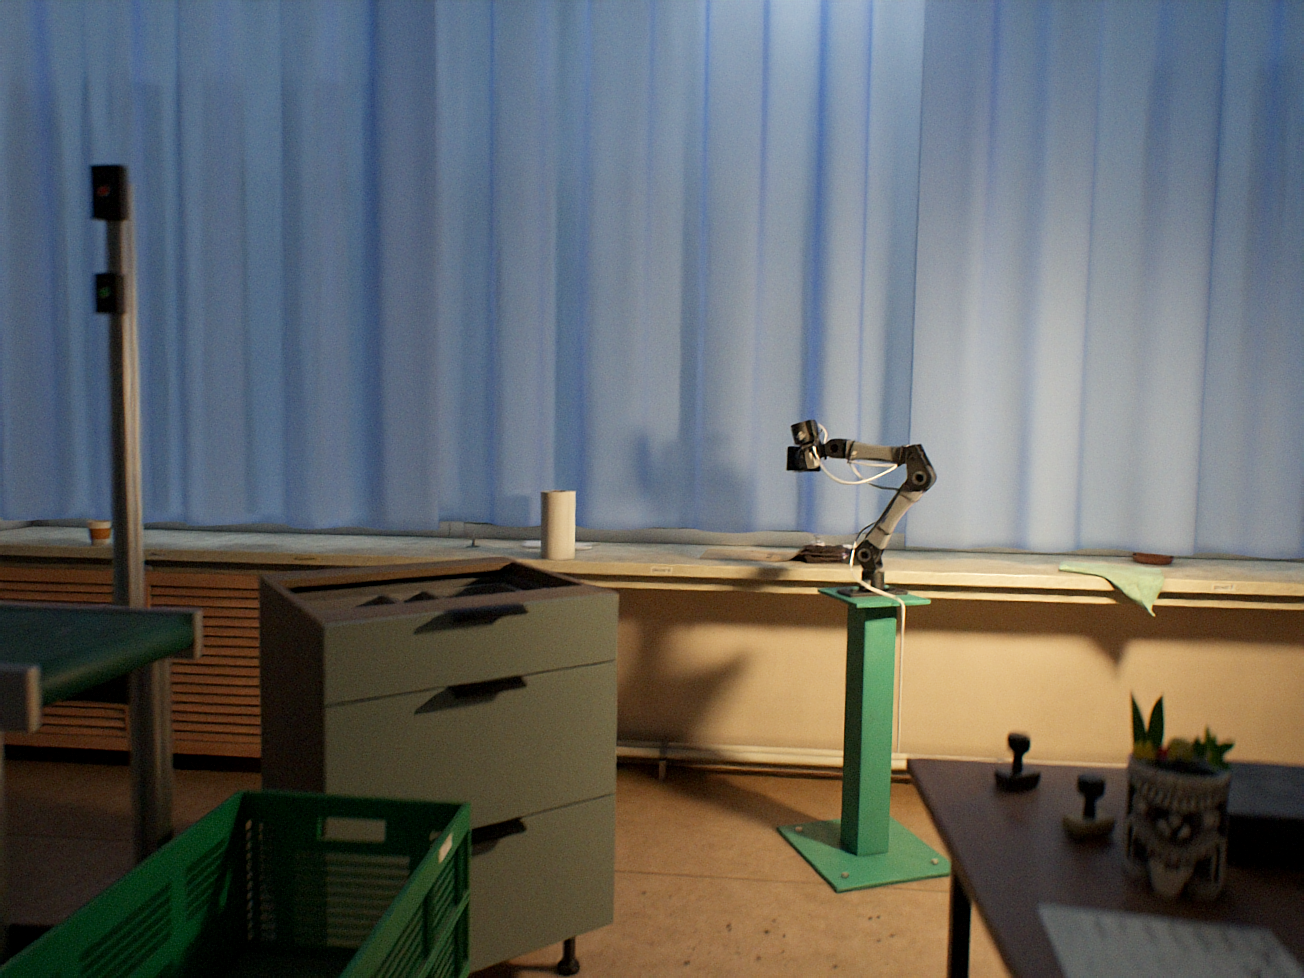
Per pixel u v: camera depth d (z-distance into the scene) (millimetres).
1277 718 3015
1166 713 3048
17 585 3066
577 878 1864
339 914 1500
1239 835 990
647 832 2687
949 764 1274
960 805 1137
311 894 1665
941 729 3121
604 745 1880
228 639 3012
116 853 2507
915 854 2549
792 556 3041
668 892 2346
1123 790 1192
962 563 2959
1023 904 903
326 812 1490
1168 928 862
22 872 2396
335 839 1494
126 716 3054
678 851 2571
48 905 2237
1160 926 865
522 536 3382
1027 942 836
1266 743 3024
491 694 1727
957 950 1226
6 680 1028
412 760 1648
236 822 1484
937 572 2774
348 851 1491
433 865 1296
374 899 1625
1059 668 3070
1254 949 829
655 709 3210
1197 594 2755
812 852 2551
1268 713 3017
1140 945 832
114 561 1385
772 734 3177
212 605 3001
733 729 3189
